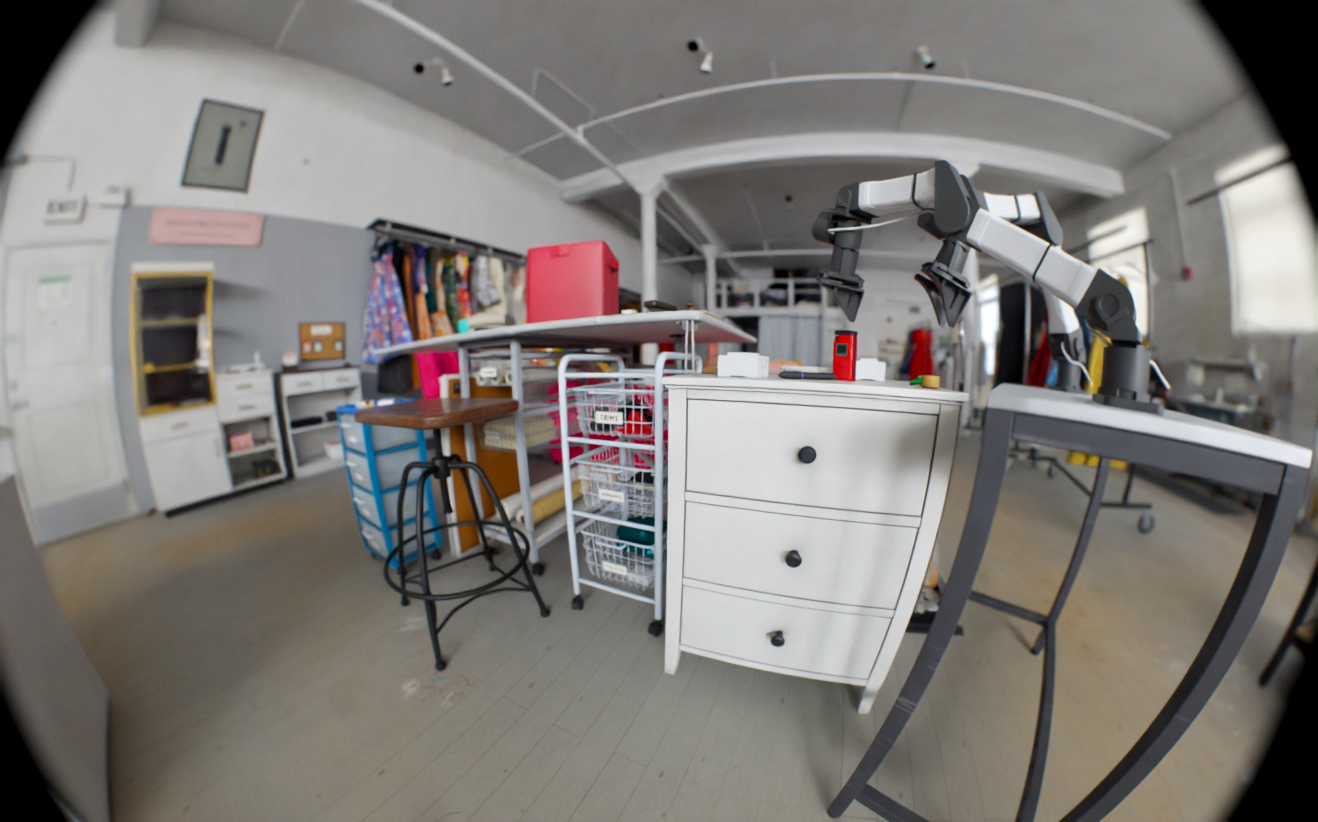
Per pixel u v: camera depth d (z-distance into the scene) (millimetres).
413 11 1476
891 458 556
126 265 779
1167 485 1278
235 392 1626
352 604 978
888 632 593
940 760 447
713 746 619
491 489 984
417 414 732
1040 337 1886
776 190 5653
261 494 1801
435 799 428
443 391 1224
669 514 759
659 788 521
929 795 380
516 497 1464
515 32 2056
